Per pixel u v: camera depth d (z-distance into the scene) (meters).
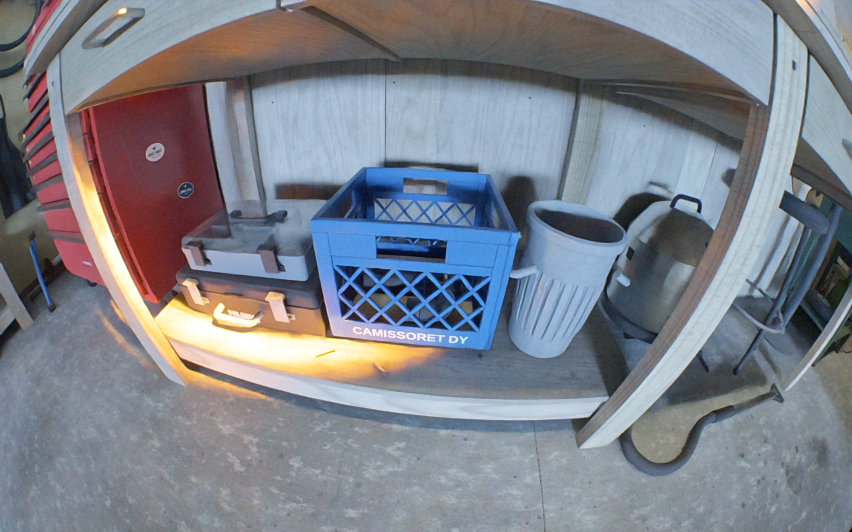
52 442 0.252
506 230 0.426
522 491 0.458
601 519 0.371
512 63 0.564
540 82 0.691
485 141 0.810
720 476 0.344
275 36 0.284
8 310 0.387
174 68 0.297
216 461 0.451
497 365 0.545
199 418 0.530
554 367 0.536
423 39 0.383
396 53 0.544
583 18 0.175
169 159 0.673
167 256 0.722
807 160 0.197
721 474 0.347
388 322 0.567
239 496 0.399
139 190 0.575
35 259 0.609
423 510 0.433
